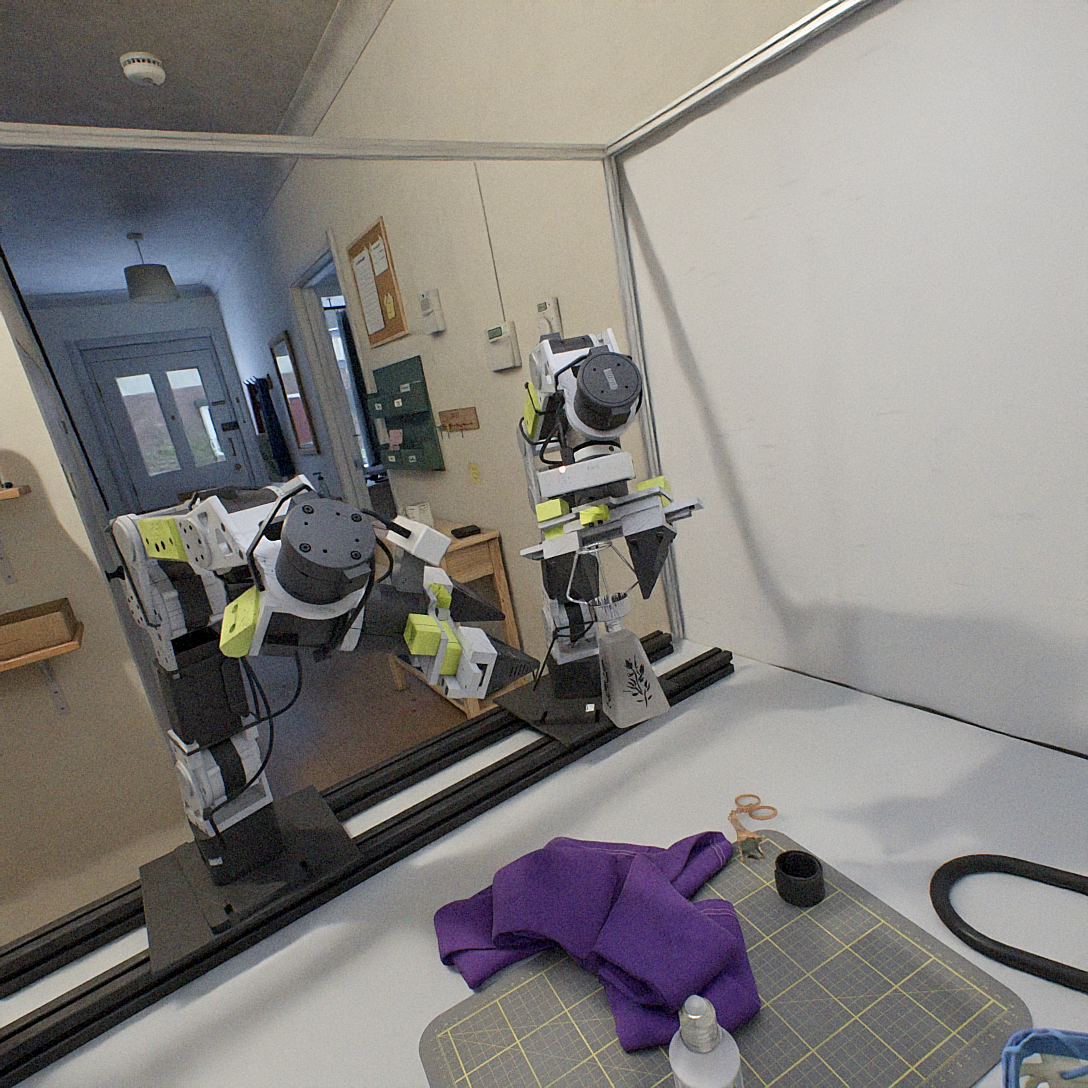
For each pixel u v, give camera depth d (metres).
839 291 0.928
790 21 1.072
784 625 1.181
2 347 1.558
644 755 1.020
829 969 0.633
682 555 1.332
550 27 1.510
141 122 2.666
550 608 1.041
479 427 2.333
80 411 5.266
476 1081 0.594
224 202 3.708
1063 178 0.715
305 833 0.911
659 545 0.664
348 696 3.266
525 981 0.678
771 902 0.716
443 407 2.540
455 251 2.132
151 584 0.691
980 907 0.672
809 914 0.693
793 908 0.704
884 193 0.853
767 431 1.091
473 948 0.709
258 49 2.304
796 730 1.011
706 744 1.018
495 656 0.523
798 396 1.028
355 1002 0.697
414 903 0.813
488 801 0.957
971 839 0.755
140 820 1.812
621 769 0.996
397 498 3.252
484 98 1.782
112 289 5.199
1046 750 0.875
